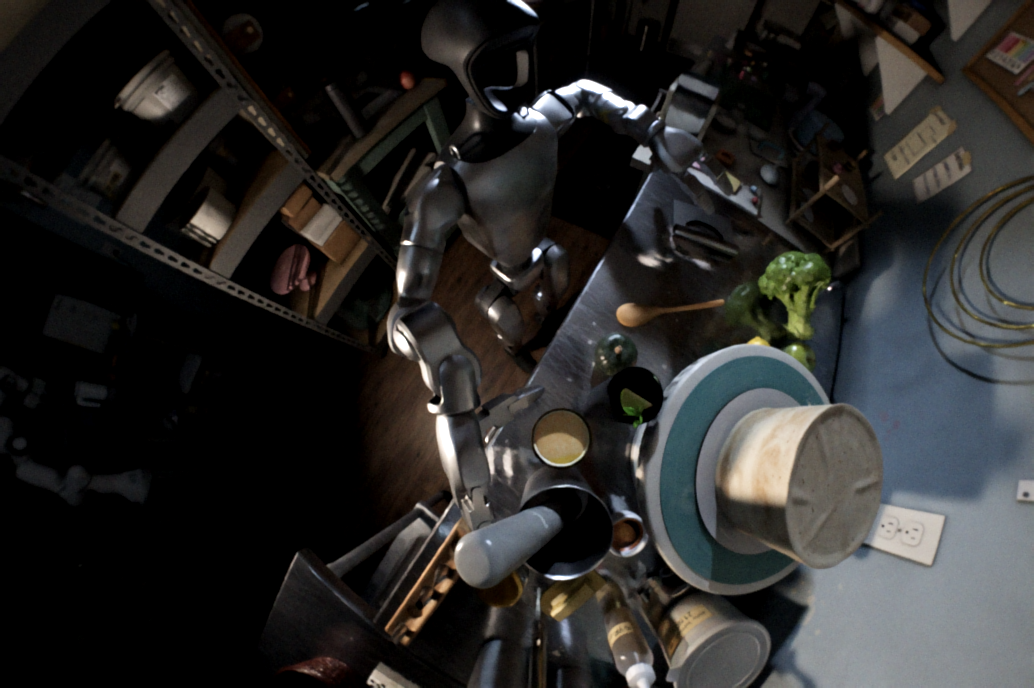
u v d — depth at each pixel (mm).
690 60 2193
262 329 1622
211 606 1071
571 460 316
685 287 470
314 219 783
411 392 1410
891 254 318
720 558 221
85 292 534
